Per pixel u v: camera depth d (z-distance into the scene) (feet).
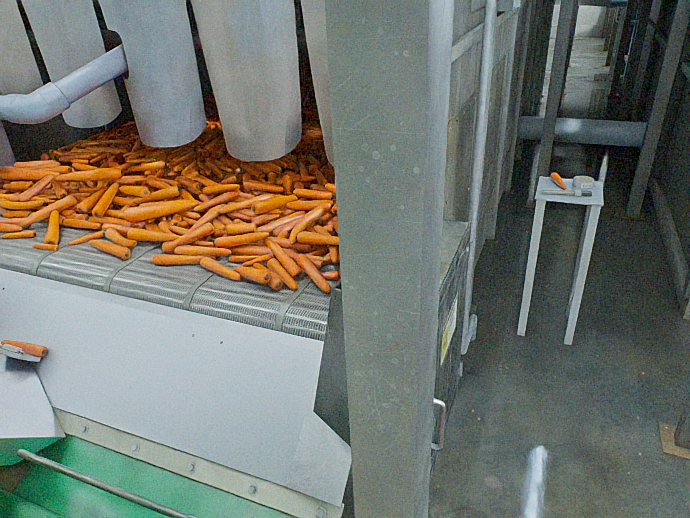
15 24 5.708
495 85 8.069
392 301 1.168
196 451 3.689
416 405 1.297
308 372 3.669
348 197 1.083
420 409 1.330
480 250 9.680
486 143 8.100
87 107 5.789
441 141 1.083
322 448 3.421
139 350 4.129
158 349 4.083
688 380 7.175
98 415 4.018
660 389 7.051
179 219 5.227
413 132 0.963
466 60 5.626
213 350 3.944
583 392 7.064
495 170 10.039
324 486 3.318
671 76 10.122
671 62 10.017
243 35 4.653
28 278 4.780
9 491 3.848
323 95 4.693
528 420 6.678
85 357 4.249
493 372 7.482
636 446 6.255
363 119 0.989
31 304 4.619
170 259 4.592
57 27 5.416
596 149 15.815
